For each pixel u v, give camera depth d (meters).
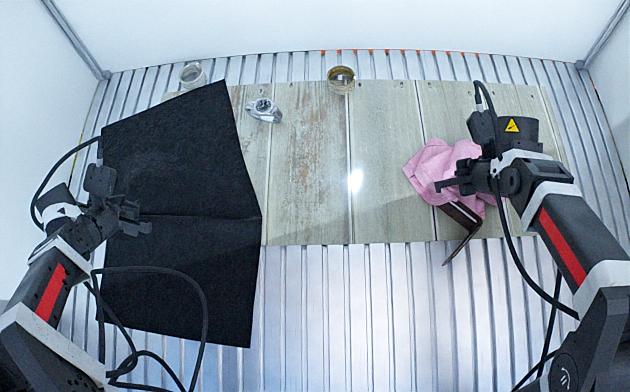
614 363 0.238
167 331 0.652
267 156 0.776
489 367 0.612
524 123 0.473
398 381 0.613
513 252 0.449
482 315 0.647
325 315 0.673
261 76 0.853
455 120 0.793
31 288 0.305
